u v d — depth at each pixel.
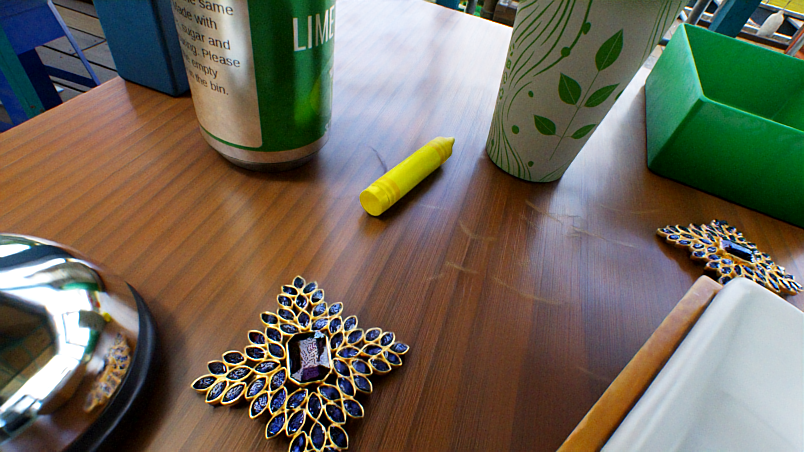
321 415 0.136
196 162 0.207
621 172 0.274
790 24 5.142
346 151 0.236
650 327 0.187
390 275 0.181
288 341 0.140
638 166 0.284
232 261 0.171
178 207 0.185
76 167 0.191
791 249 0.249
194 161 0.208
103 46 1.828
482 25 0.421
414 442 0.135
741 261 0.217
